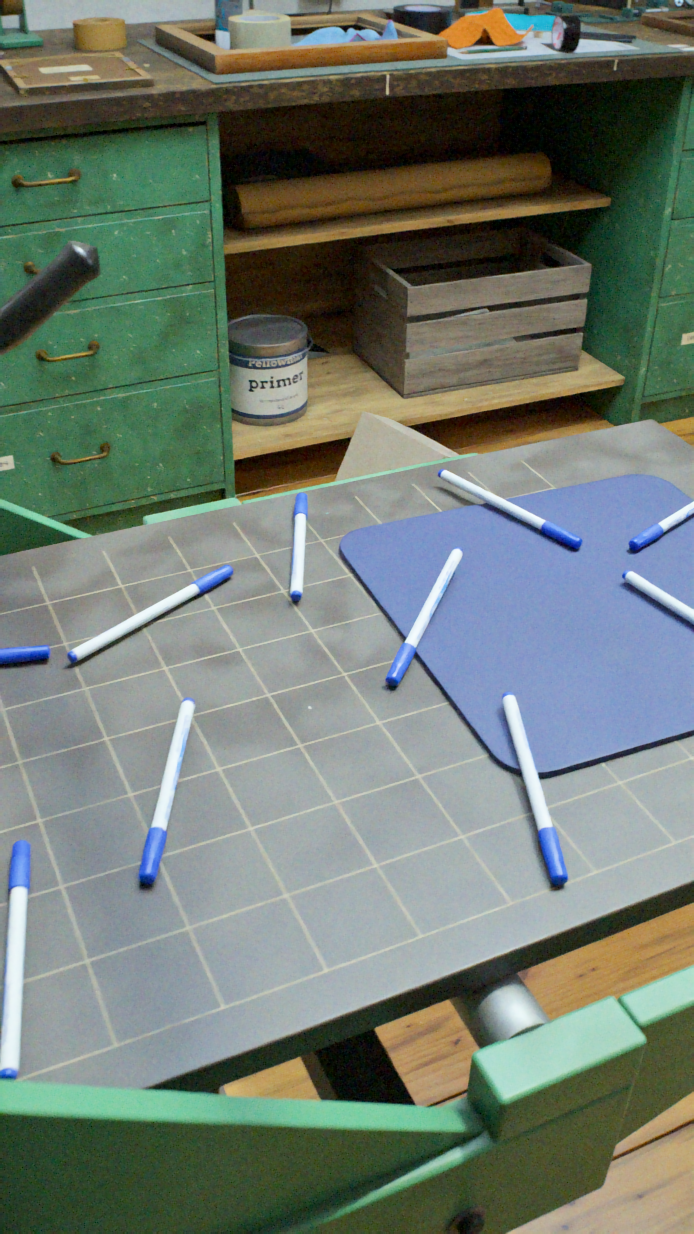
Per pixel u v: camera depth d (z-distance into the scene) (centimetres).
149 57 223.9
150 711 69.1
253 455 254.2
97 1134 41.2
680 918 165.9
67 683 71.2
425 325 265.5
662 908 58.8
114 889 57.9
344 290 317.4
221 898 57.5
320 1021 51.8
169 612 77.5
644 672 71.9
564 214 293.4
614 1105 56.2
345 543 83.9
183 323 225.3
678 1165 135.2
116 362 223.9
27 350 215.2
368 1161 50.6
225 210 259.4
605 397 296.1
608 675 71.6
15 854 58.5
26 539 87.1
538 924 56.3
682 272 269.6
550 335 294.9
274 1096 142.4
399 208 260.7
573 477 93.3
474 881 58.6
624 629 75.6
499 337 274.9
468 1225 55.5
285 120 285.3
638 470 94.4
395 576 80.5
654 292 269.6
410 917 56.6
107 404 227.8
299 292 312.2
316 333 307.3
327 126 290.5
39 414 223.0
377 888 58.1
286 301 312.0
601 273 285.2
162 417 234.3
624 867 59.4
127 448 234.7
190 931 55.8
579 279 274.6
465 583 79.8
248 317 264.7
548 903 57.4
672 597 77.0
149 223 211.9
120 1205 44.4
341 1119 48.4
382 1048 68.8
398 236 315.4
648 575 80.9
